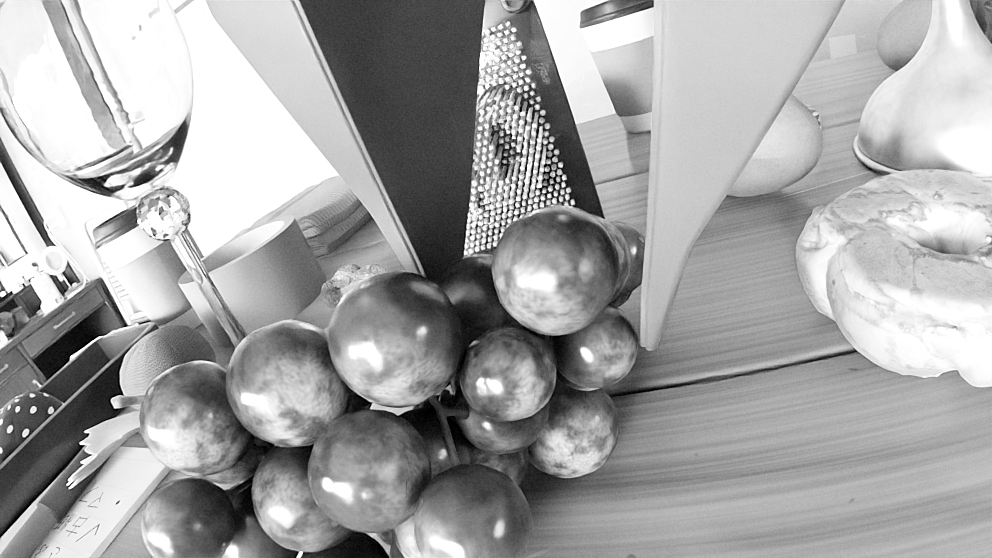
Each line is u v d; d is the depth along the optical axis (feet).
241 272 0.956
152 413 0.258
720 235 0.713
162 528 0.244
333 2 0.242
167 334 0.849
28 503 0.679
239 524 0.301
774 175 0.676
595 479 0.425
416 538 0.219
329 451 0.234
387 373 0.239
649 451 0.430
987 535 0.235
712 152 0.197
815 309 0.501
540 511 0.415
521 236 0.255
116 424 0.402
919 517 0.272
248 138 4.968
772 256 0.617
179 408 0.260
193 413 0.262
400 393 0.247
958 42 0.567
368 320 0.240
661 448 0.428
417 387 0.247
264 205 5.339
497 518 0.211
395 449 0.239
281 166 5.050
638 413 0.476
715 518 0.347
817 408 0.393
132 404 0.298
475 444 0.320
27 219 6.583
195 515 0.255
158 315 1.162
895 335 0.339
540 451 0.396
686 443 0.422
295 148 4.913
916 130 0.607
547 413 0.327
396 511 0.233
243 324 0.987
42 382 5.417
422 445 0.258
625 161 1.152
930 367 0.332
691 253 0.700
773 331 0.500
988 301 0.294
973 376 0.295
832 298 0.406
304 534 0.269
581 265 0.245
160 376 0.275
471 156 0.383
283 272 1.016
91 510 0.604
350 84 0.262
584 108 4.296
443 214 0.357
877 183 0.494
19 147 5.820
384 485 0.229
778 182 0.687
